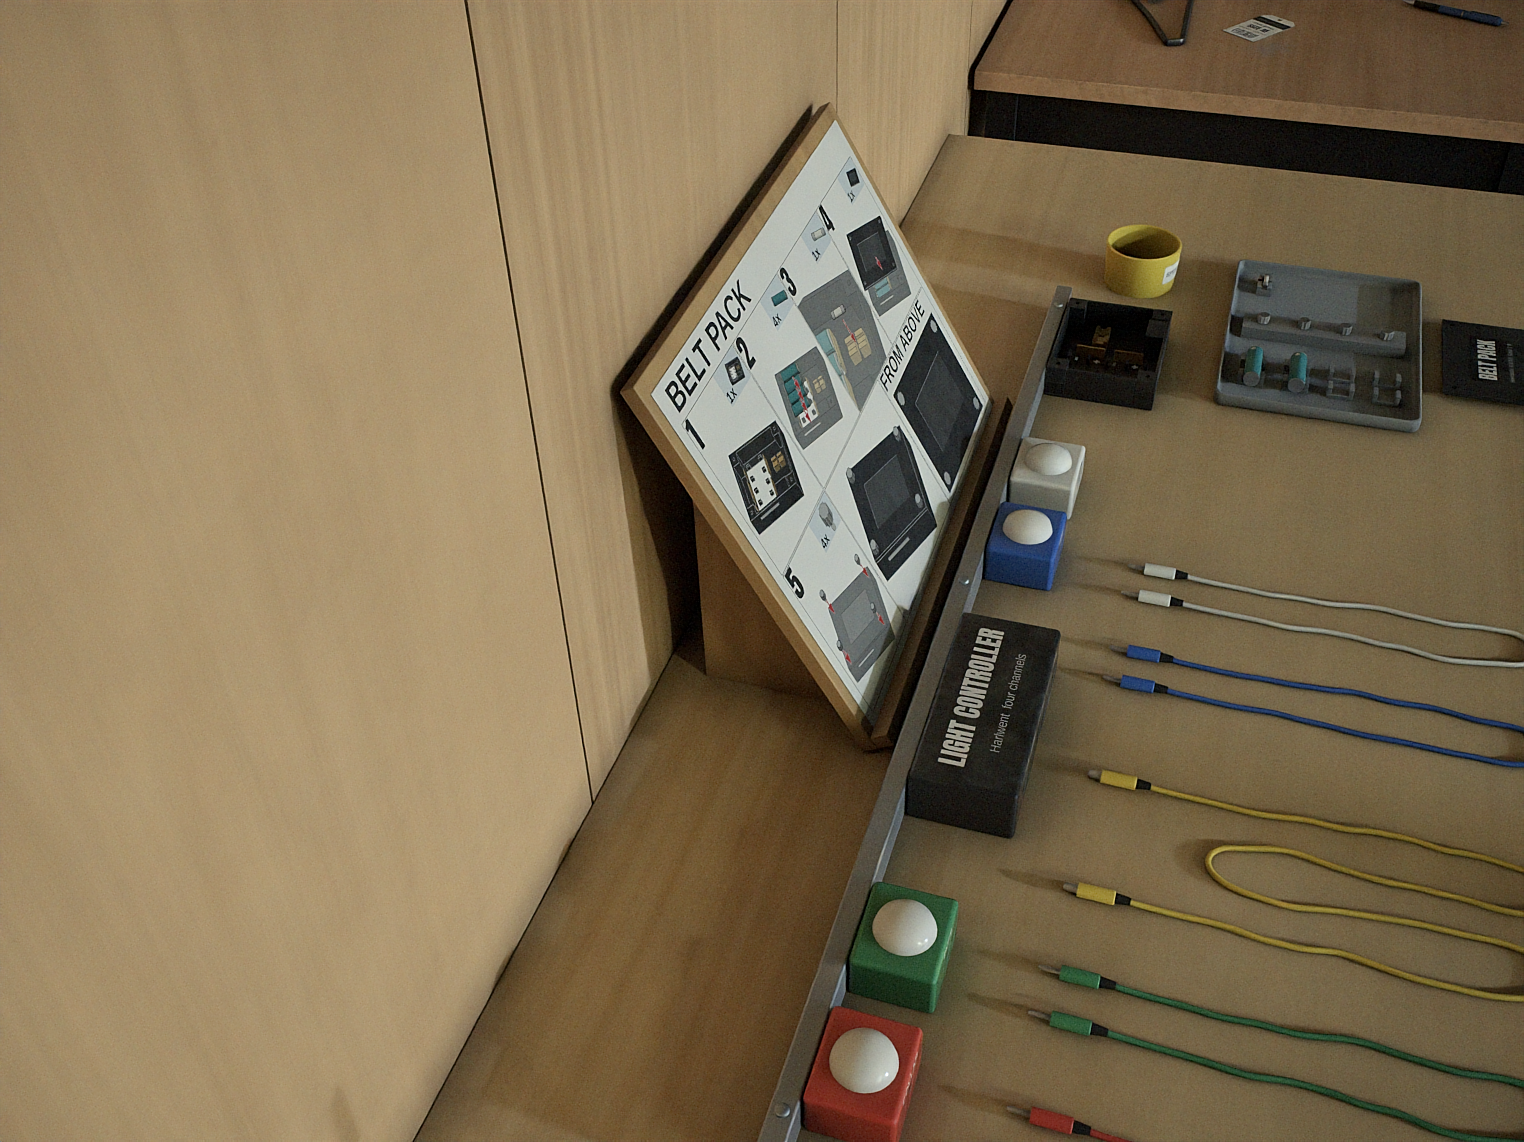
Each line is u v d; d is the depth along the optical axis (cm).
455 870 85.9
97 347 50.6
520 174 77.9
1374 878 98.2
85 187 48.7
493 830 90.1
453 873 85.7
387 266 67.1
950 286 157.9
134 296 51.9
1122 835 102.1
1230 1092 87.5
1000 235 165.8
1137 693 112.1
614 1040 91.5
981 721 104.3
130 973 58.6
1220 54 191.4
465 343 75.5
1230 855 100.5
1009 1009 92.2
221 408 57.6
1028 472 127.2
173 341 54.2
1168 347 147.6
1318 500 128.7
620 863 101.8
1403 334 145.0
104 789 55.1
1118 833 102.2
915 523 120.4
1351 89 182.0
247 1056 68.0
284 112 58.0
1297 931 95.8
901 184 165.4
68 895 54.3
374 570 70.9
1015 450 130.6
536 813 96.2
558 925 98.1
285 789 67.0
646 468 104.0
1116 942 95.6
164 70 51.2
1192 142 189.1
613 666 105.0
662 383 96.5
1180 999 92.3
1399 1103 86.6
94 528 52.1
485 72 72.4
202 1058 64.5
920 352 128.3
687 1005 93.2
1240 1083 87.9
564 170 82.8
